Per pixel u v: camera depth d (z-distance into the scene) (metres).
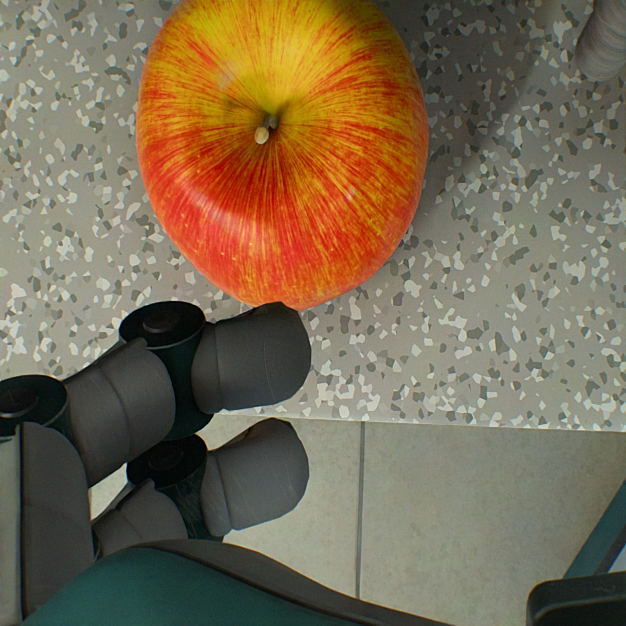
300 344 0.187
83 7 0.337
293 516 1.224
